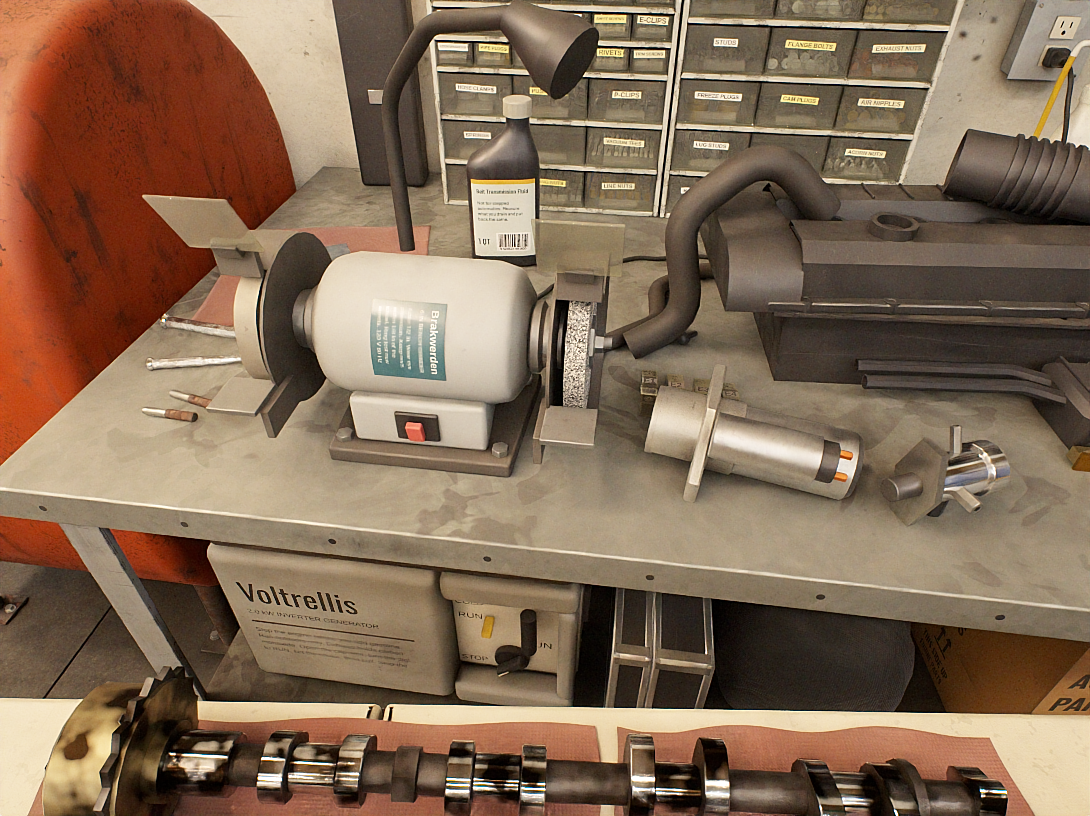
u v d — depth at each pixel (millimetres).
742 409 668
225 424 763
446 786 355
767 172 751
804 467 602
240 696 1094
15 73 767
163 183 979
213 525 675
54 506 691
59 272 814
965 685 1029
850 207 806
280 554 901
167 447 734
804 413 783
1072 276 713
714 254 794
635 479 700
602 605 1228
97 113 849
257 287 644
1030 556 626
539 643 999
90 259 859
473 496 681
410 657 993
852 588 605
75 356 852
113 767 328
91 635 1479
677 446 673
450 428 688
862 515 664
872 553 628
